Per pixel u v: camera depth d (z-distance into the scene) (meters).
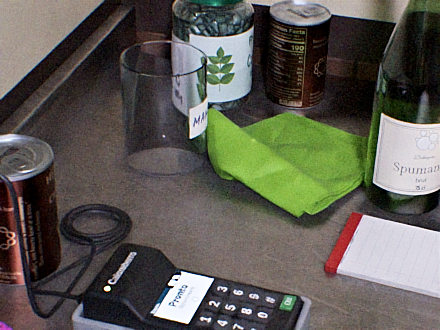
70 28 1.109
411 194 0.955
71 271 0.859
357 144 1.084
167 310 0.761
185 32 1.086
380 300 0.856
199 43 1.080
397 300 0.857
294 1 1.158
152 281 0.778
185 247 0.903
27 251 0.818
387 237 0.931
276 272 0.880
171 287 0.785
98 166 1.016
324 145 1.078
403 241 0.927
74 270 0.861
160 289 0.781
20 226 0.725
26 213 0.798
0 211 0.789
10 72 0.971
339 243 0.916
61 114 1.059
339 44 1.241
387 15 1.207
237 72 1.113
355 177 1.012
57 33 1.074
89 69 1.123
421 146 0.924
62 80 1.050
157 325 0.749
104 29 1.176
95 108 1.127
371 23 1.217
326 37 1.129
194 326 0.748
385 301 0.855
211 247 0.906
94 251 0.874
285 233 0.935
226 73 1.105
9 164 0.792
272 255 0.902
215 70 1.099
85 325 0.758
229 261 0.889
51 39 1.060
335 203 0.988
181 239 0.913
